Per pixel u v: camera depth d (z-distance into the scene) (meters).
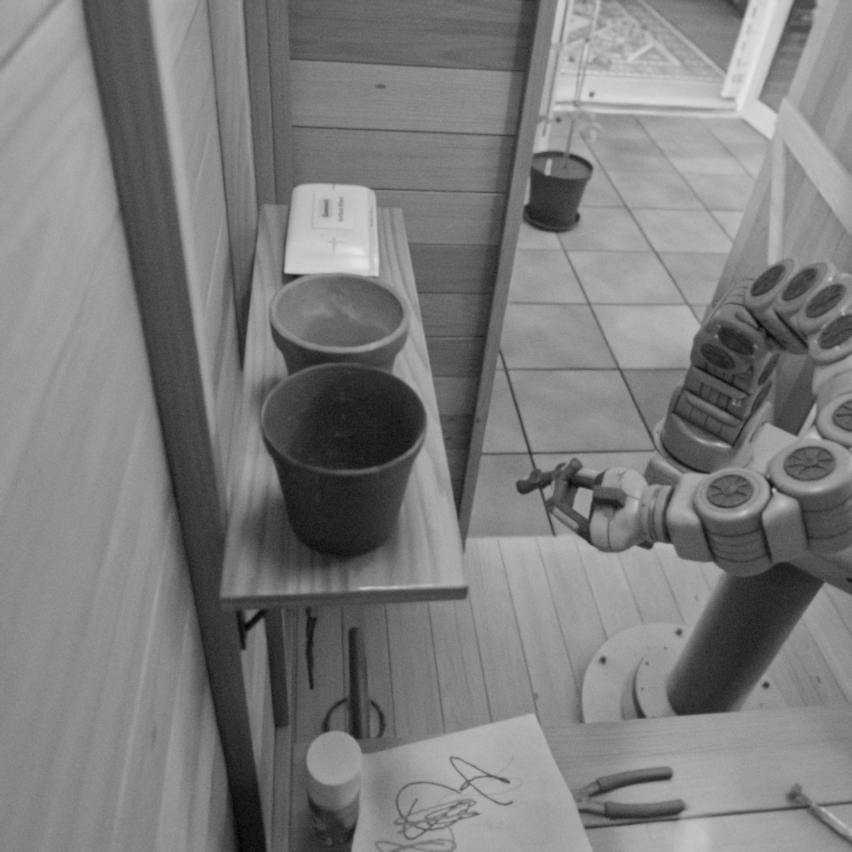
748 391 1.263
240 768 0.930
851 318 0.856
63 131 0.361
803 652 2.186
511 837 0.922
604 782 0.966
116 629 0.444
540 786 0.964
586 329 3.290
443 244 1.692
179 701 0.634
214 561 0.680
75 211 0.377
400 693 1.984
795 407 2.278
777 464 0.751
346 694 1.969
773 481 0.741
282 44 1.358
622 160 4.659
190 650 0.689
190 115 0.723
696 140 5.007
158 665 0.555
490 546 2.368
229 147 0.947
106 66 0.411
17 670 0.298
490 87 1.483
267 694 1.607
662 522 0.792
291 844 0.896
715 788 0.989
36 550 0.320
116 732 0.442
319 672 2.008
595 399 2.944
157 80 0.419
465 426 2.049
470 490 2.163
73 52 0.377
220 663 0.783
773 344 1.097
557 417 2.845
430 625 2.144
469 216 1.655
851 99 2.136
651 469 1.441
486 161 1.580
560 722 1.965
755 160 4.845
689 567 2.377
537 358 3.103
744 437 1.343
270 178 1.478
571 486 0.903
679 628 2.134
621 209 4.165
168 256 0.487
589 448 2.737
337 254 0.936
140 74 0.416
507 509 2.487
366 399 0.671
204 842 0.756
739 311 1.095
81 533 0.380
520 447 2.710
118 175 0.450
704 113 5.388
